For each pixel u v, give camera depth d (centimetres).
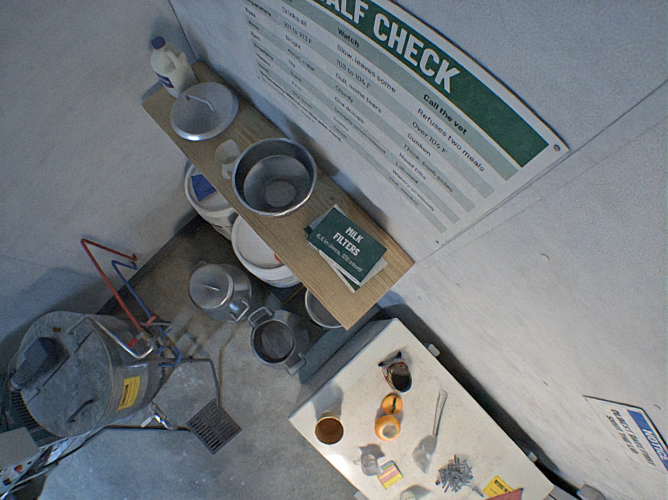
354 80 57.6
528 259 55.7
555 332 63.7
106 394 125.5
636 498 76.7
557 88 29.1
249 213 108.3
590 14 20.5
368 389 139.3
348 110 67.9
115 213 161.7
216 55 103.9
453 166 54.3
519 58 30.2
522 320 73.2
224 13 74.5
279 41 66.0
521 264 58.6
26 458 108.7
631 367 47.3
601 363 55.3
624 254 35.7
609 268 39.6
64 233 141.0
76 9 73.2
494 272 69.4
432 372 140.0
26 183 104.7
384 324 153.9
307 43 59.0
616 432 64.4
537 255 52.7
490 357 111.2
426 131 53.1
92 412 124.0
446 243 78.9
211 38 94.8
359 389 139.4
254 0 59.2
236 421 218.5
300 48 62.3
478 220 60.8
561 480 150.2
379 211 99.1
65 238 143.8
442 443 134.2
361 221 107.3
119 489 208.1
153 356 169.8
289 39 62.4
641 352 42.8
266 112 111.0
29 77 77.6
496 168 45.9
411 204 77.9
